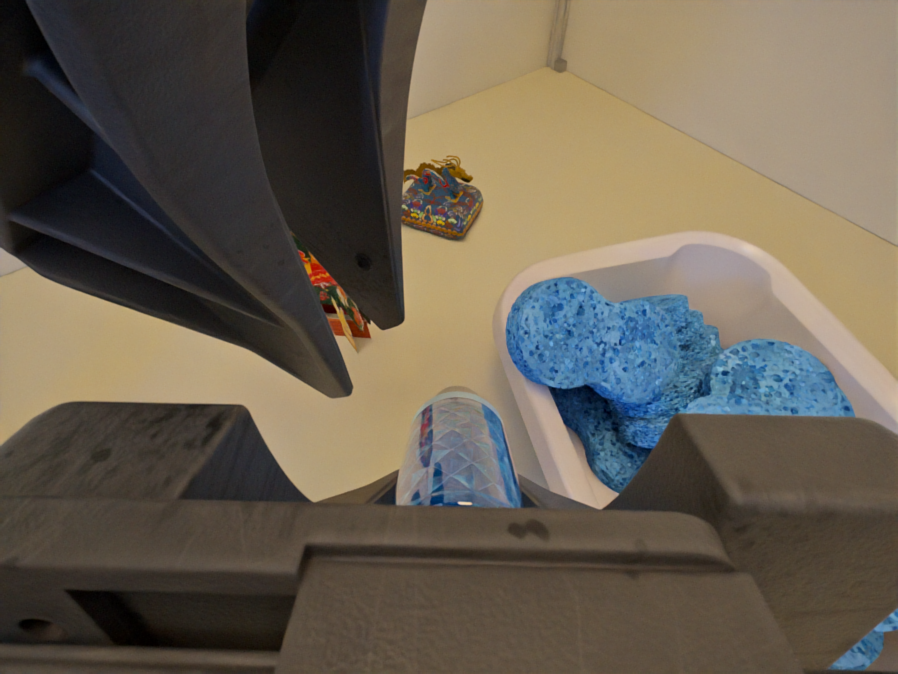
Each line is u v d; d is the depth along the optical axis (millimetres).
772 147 658
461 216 590
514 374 350
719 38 645
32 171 69
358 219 115
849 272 570
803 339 377
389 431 462
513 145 750
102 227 83
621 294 449
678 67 712
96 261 99
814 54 567
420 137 771
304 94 95
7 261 597
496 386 488
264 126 108
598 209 652
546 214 648
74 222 80
